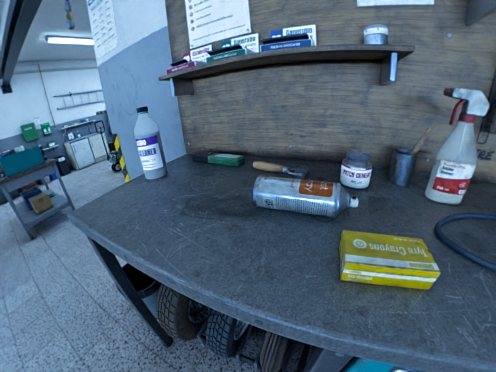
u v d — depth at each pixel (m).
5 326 0.821
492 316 0.127
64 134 4.570
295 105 0.610
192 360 0.799
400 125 0.482
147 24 0.711
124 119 1.073
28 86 3.426
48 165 1.913
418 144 0.397
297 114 0.621
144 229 0.376
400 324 0.158
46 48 3.032
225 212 0.412
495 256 0.191
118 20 0.760
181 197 0.495
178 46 0.680
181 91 0.690
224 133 0.783
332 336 0.167
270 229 0.346
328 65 0.504
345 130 0.572
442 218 0.299
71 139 4.608
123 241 0.342
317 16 0.444
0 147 3.150
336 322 0.179
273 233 0.335
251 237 0.331
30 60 3.232
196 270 0.272
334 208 0.322
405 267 0.187
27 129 3.580
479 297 0.151
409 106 0.445
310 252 0.283
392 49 0.319
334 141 0.605
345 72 0.491
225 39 0.595
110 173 3.973
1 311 0.914
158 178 0.645
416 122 0.453
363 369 0.193
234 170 0.640
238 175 0.597
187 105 0.797
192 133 0.854
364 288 0.210
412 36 0.357
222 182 0.558
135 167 1.231
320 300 0.208
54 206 2.130
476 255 0.194
